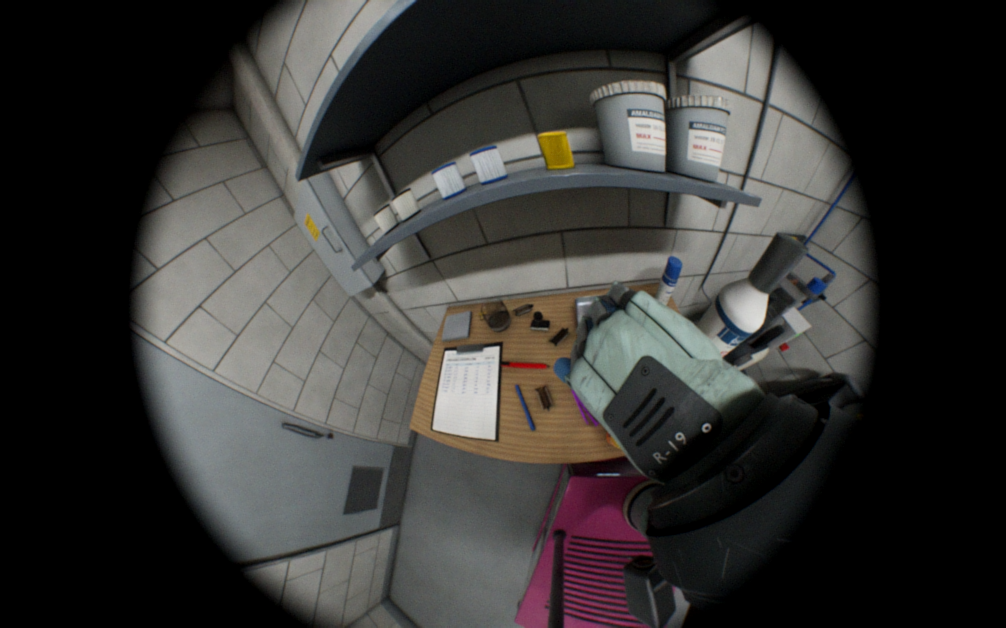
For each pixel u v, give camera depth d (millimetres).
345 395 635
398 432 945
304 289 473
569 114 190
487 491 680
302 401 331
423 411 448
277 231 256
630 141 120
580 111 177
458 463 887
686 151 87
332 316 673
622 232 397
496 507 567
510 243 503
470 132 255
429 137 256
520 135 257
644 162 132
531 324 554
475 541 343
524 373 465
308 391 390
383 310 914
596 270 521
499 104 193
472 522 474
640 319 54
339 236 382
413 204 295
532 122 225
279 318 306
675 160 119
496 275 604
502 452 317
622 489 228
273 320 270
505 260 552
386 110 129
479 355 547
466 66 94
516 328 581
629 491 210
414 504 569
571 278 566
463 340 614
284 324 333
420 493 662
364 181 326
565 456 267
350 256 448
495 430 365
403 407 1108
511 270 580
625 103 76
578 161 283
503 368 495
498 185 189
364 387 810
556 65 95
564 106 176
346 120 85
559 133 158
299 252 419
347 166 264
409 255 573
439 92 152
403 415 1074
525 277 594
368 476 479
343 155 165
